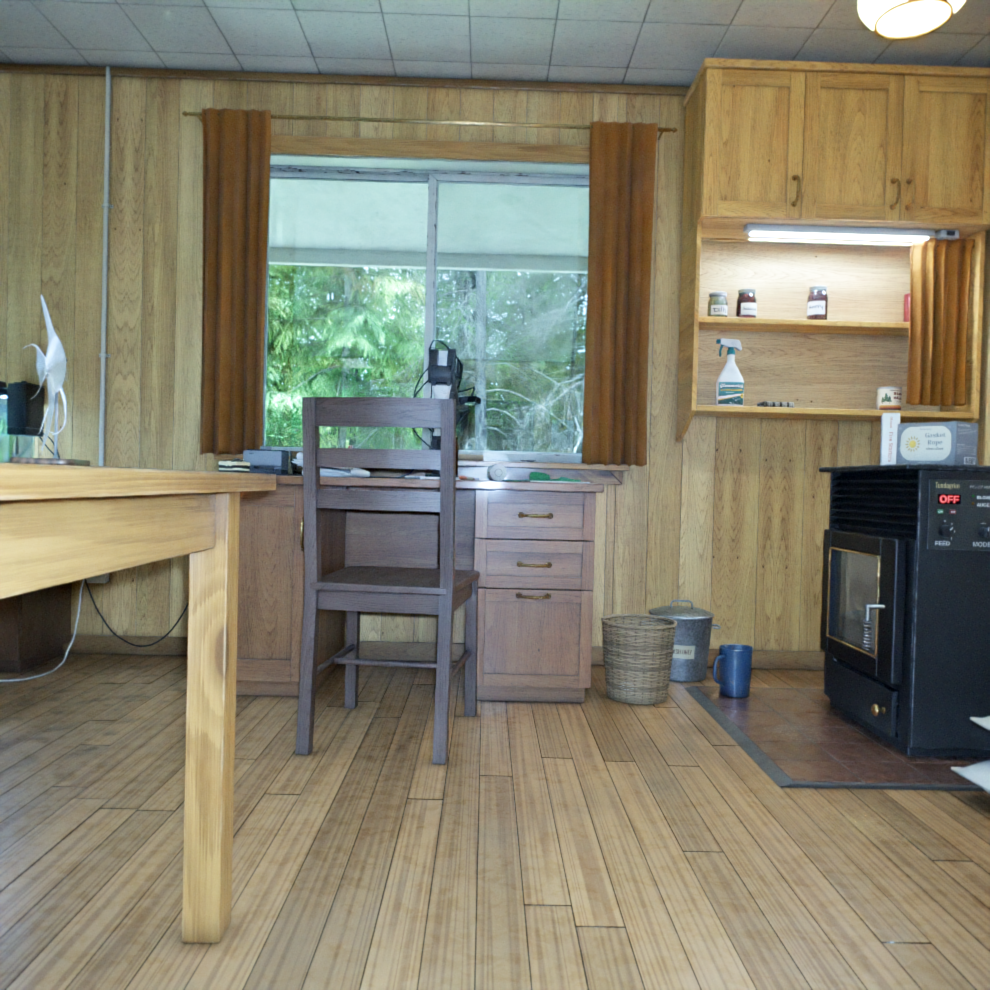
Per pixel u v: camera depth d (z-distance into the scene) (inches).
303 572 102.09
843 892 57.04
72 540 31.58
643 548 127.41
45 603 117.57
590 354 123.26
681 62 118.92
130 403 125.84
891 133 114.77
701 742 89.94
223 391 122.50
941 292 119.36
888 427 99.17
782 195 114.99
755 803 72.86
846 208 114.85
